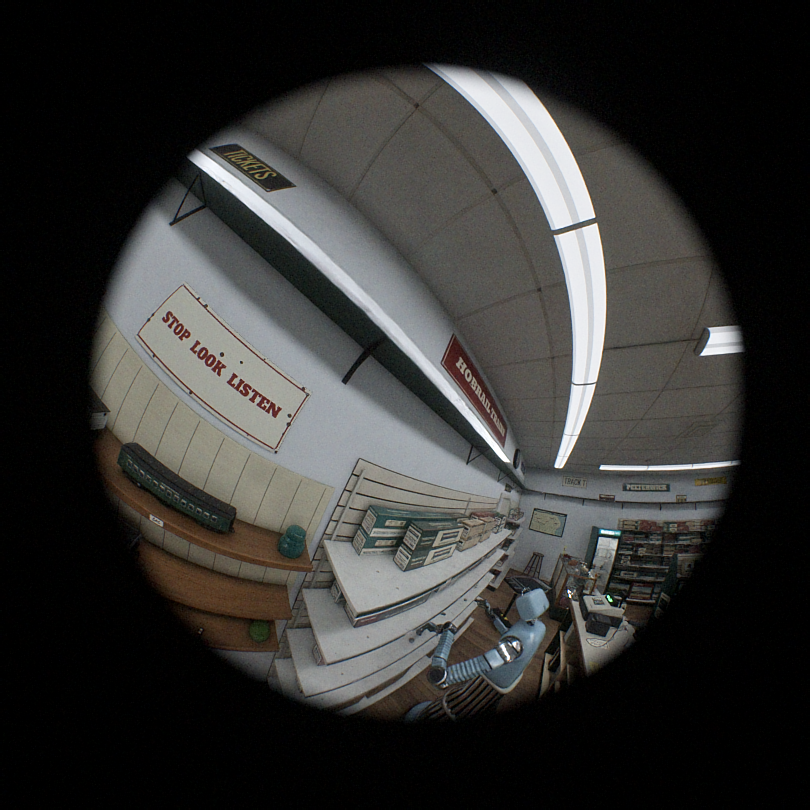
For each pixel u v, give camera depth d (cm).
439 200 45.9
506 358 124.1
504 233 50.0
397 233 69.1
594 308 49.0
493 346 120.3
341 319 51.2
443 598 47.4
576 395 104.6
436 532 54.1
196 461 17.4
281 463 38.4
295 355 44.5
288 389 42.4
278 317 39.3
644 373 50.1
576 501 240.0
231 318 27.4
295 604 21.4
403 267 82.7
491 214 44.2
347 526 49.1
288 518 34.8
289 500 36.8
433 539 52.6
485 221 48.6
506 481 215.5
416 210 53.8
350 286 58.9
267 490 32.5
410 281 86.2
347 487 52.5
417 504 77.0
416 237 68.9
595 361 71.2
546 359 102.7
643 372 50.4
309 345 48.0
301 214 36.4
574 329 67.6
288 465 39.9
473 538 80.7
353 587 24.1
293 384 43.6
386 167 32.6
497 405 177.3
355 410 59.9
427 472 86.1
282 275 37.7
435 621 44.1
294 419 43.2
